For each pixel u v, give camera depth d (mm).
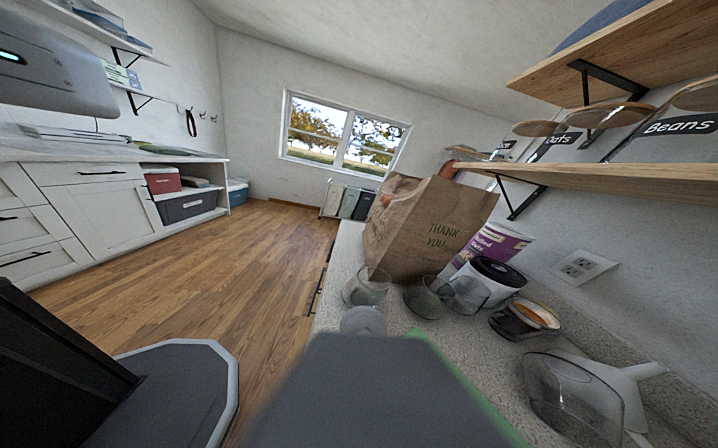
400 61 1599
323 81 1996
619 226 371
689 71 325
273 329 923
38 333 282
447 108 2183
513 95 1703
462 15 1033
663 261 310
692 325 270
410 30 1229
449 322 344
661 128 244
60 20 918
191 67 1637
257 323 934
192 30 1548
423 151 2482
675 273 296
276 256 1521
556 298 413
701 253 281
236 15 1511
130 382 486
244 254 1448
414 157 2529
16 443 296
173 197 1337
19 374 275
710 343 255
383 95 2088
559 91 465
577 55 348
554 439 207
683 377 265
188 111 1697
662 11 248
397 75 1844
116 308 847
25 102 119
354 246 559
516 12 945
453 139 2399
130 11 1165
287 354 828
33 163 692
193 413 475
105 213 960
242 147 2387
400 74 1812
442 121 2266
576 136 346
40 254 757
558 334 359
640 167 215
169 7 1350
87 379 374
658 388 269
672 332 283
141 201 1106
